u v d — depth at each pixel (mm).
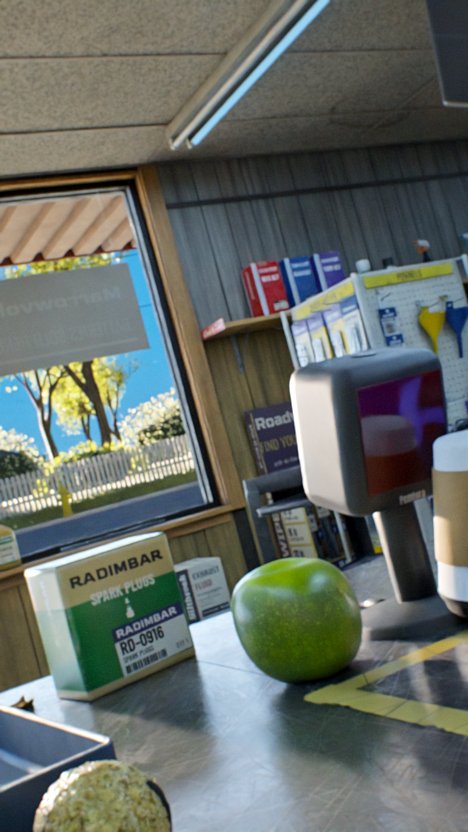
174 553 4133
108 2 2827
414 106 4560
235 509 4316
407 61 3950
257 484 2718
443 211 5183
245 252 4547
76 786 311
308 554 4111
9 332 4017
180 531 4149
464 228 5236
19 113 3447
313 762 381
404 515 583
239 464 4350
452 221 5202
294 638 487
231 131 4234
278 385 4515
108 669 615
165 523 4113
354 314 3441
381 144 5031
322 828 315
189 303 4346
